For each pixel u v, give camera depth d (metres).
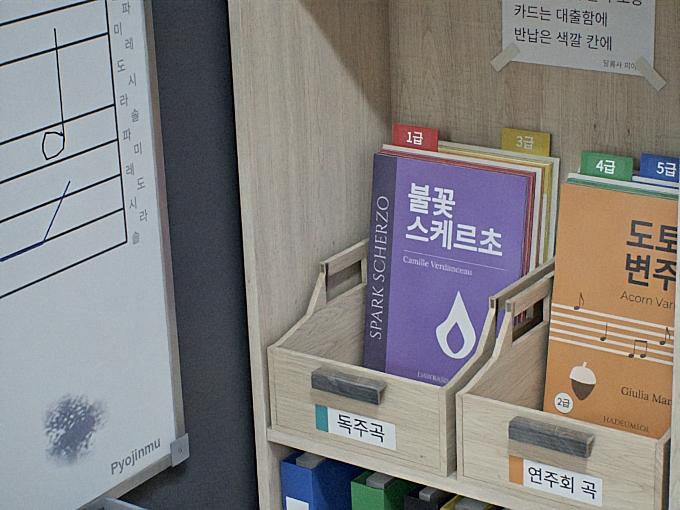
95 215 1.851
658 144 2.072
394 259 2.230
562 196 2.073
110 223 1.874
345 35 2.168
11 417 1.795
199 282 2.054
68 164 1.802
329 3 2.127
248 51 2.006
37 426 1.831
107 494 1.943
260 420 2.167
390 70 2.270
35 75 1.739
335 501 2.233
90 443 1.909
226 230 2.082
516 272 2.127
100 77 1.821
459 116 2.228
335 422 2.095
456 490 2.016
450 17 2.189
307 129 2.133
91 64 1.806
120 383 1.934
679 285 1.754
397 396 2.024
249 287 2.107
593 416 2.096
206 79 2.000
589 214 2.055
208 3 1.980
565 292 2.091
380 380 2.032
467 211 2.154
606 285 2.057
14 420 1.800
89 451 1.909
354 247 2.240
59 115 1.779
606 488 1.889
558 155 2.159
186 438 2.045
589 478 1.897
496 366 2.027
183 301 2.035
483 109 2.203
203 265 2.055
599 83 2.093
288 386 2.123
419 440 2.025
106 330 1.899
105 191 1.858
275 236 2.115
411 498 2.092
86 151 1.822
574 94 2.118
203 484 2.131
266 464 2.185
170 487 2.075
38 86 1.746
